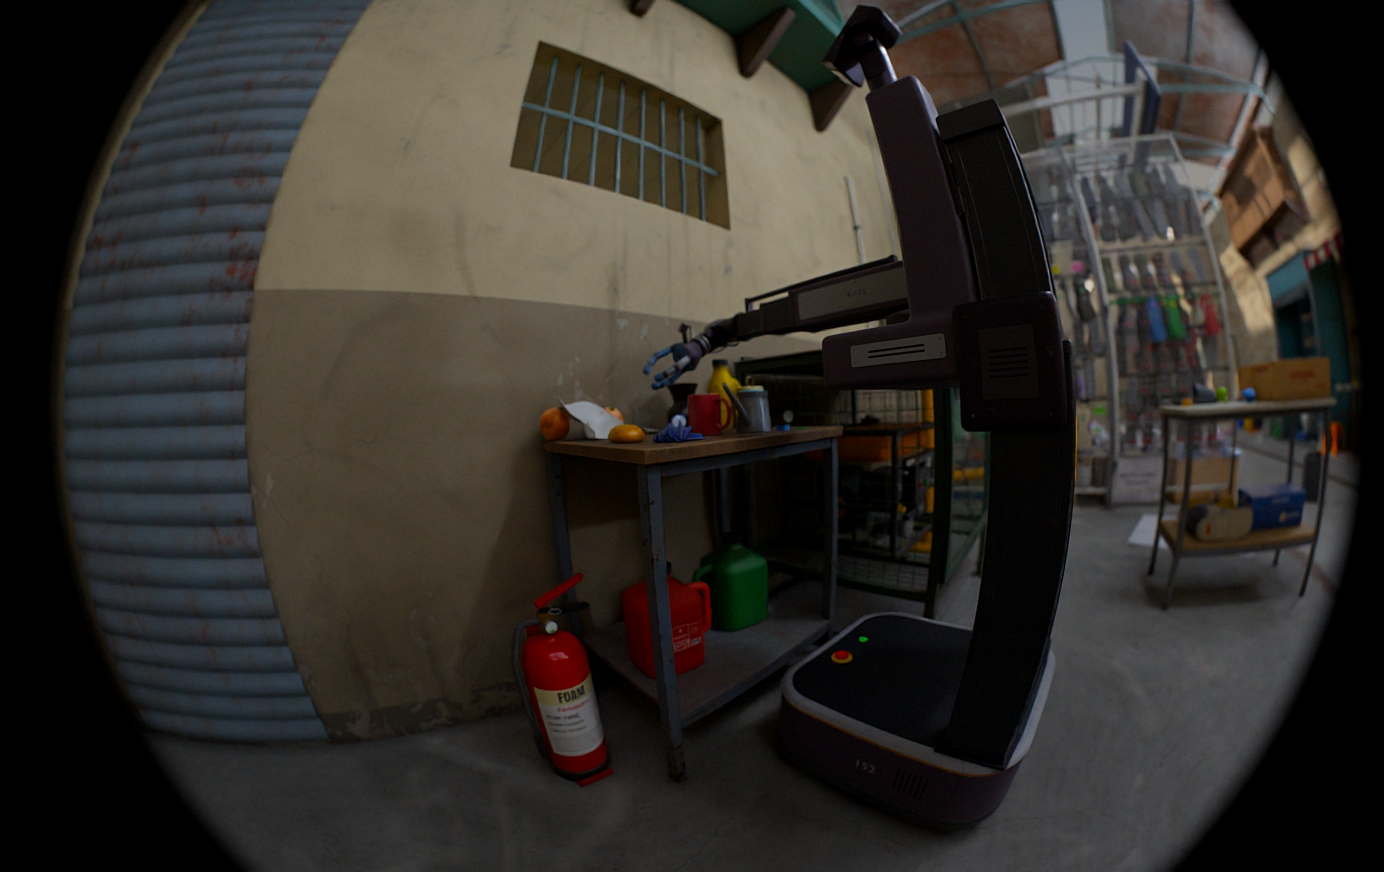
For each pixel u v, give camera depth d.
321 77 0.490
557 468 0.992
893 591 1.034
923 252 0.515
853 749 0.549
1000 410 0.423
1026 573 0.396
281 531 0.535
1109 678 0.581
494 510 0.924
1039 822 0.291
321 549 0.604
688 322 1.391
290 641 0.489
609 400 1.173
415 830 0.348
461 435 0.879
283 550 0.531
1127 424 1.816
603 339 1.166
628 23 1.214
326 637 0.565
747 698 0.989
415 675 0.706
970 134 0.426
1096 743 0.401
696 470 0.744
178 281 0.312
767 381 1.666
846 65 0.586
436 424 0.836
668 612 0.679
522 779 0.609
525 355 1.003
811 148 2.102
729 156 1.586
